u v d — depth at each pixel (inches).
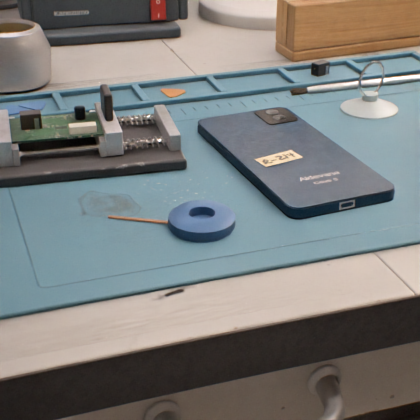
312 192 21.39
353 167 22.68
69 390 16.33
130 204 21.55
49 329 17.08
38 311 17.55
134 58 32.28
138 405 18.49
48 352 16.43
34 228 20.47
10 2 39.34
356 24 32.05
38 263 19.06
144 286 18.22
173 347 16.68
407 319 18.32
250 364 17.48
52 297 17.87
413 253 19.65
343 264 19.22
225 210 20.44
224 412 19.36
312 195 21.25
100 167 22.76
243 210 21.25
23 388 15.98
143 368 16.67
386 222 20.70
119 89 28.85
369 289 18.33
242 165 22.93
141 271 18.72
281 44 32.51
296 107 27.46
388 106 27.02
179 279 18.46
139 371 16.67
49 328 17.11
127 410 18.46
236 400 19.32
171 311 17.61
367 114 26.61
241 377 17.55
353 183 21.84
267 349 17.46
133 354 16.45
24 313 17.47
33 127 23.53
